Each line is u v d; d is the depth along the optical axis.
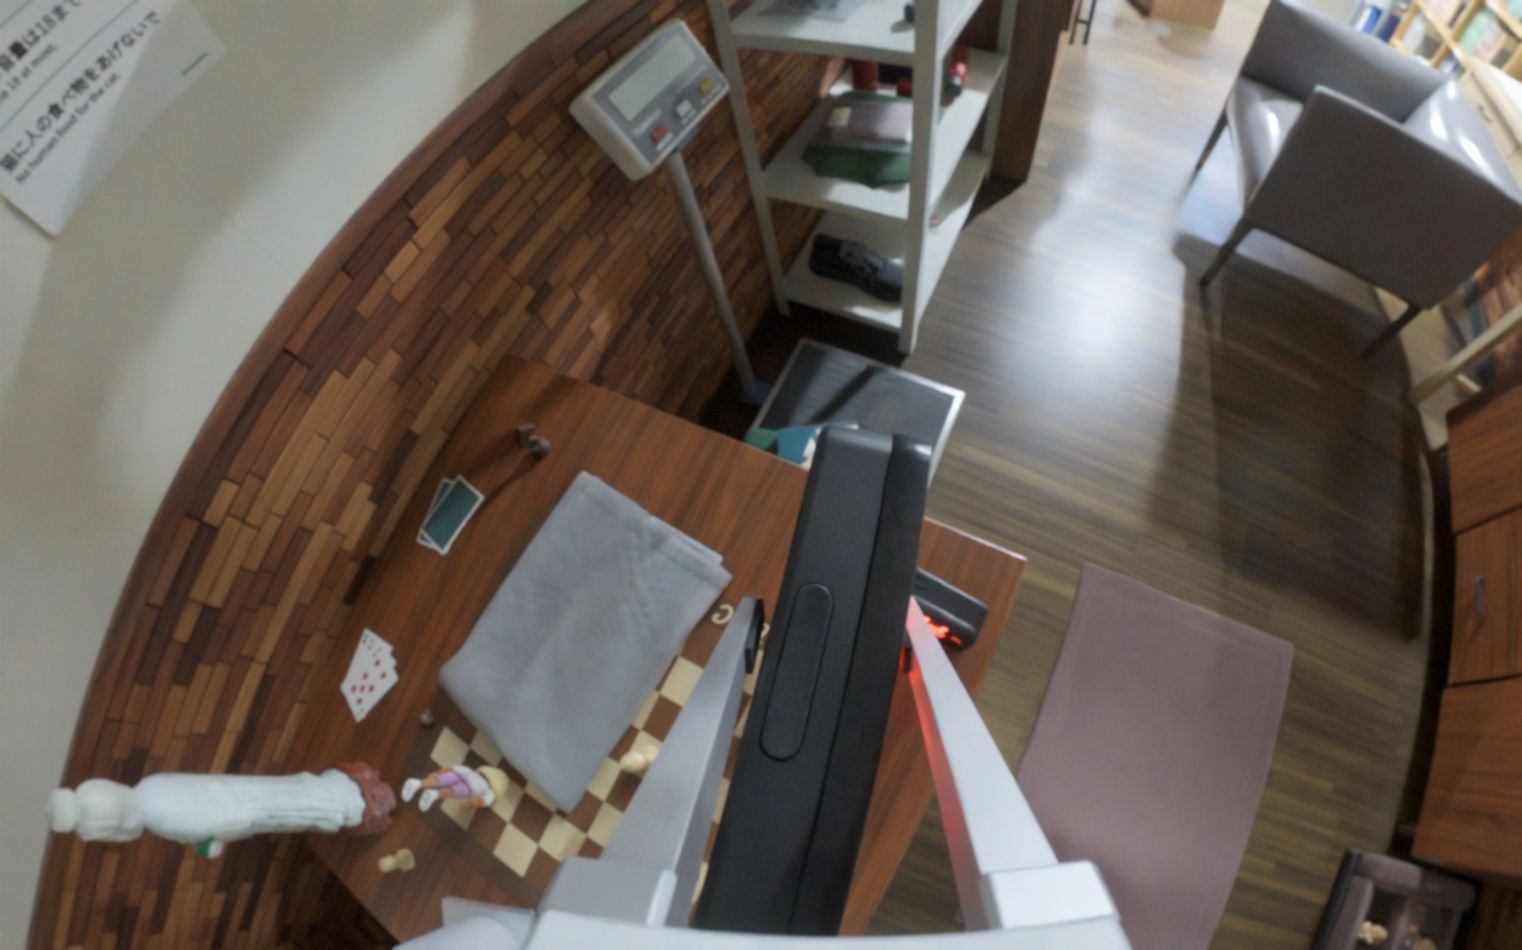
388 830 0.507
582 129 0.676
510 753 0.505
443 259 0.580
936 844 1.023
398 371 0.588
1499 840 0.483
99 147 0.210
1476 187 0.625
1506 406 0.769
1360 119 0.718
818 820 0.121
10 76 0.129
